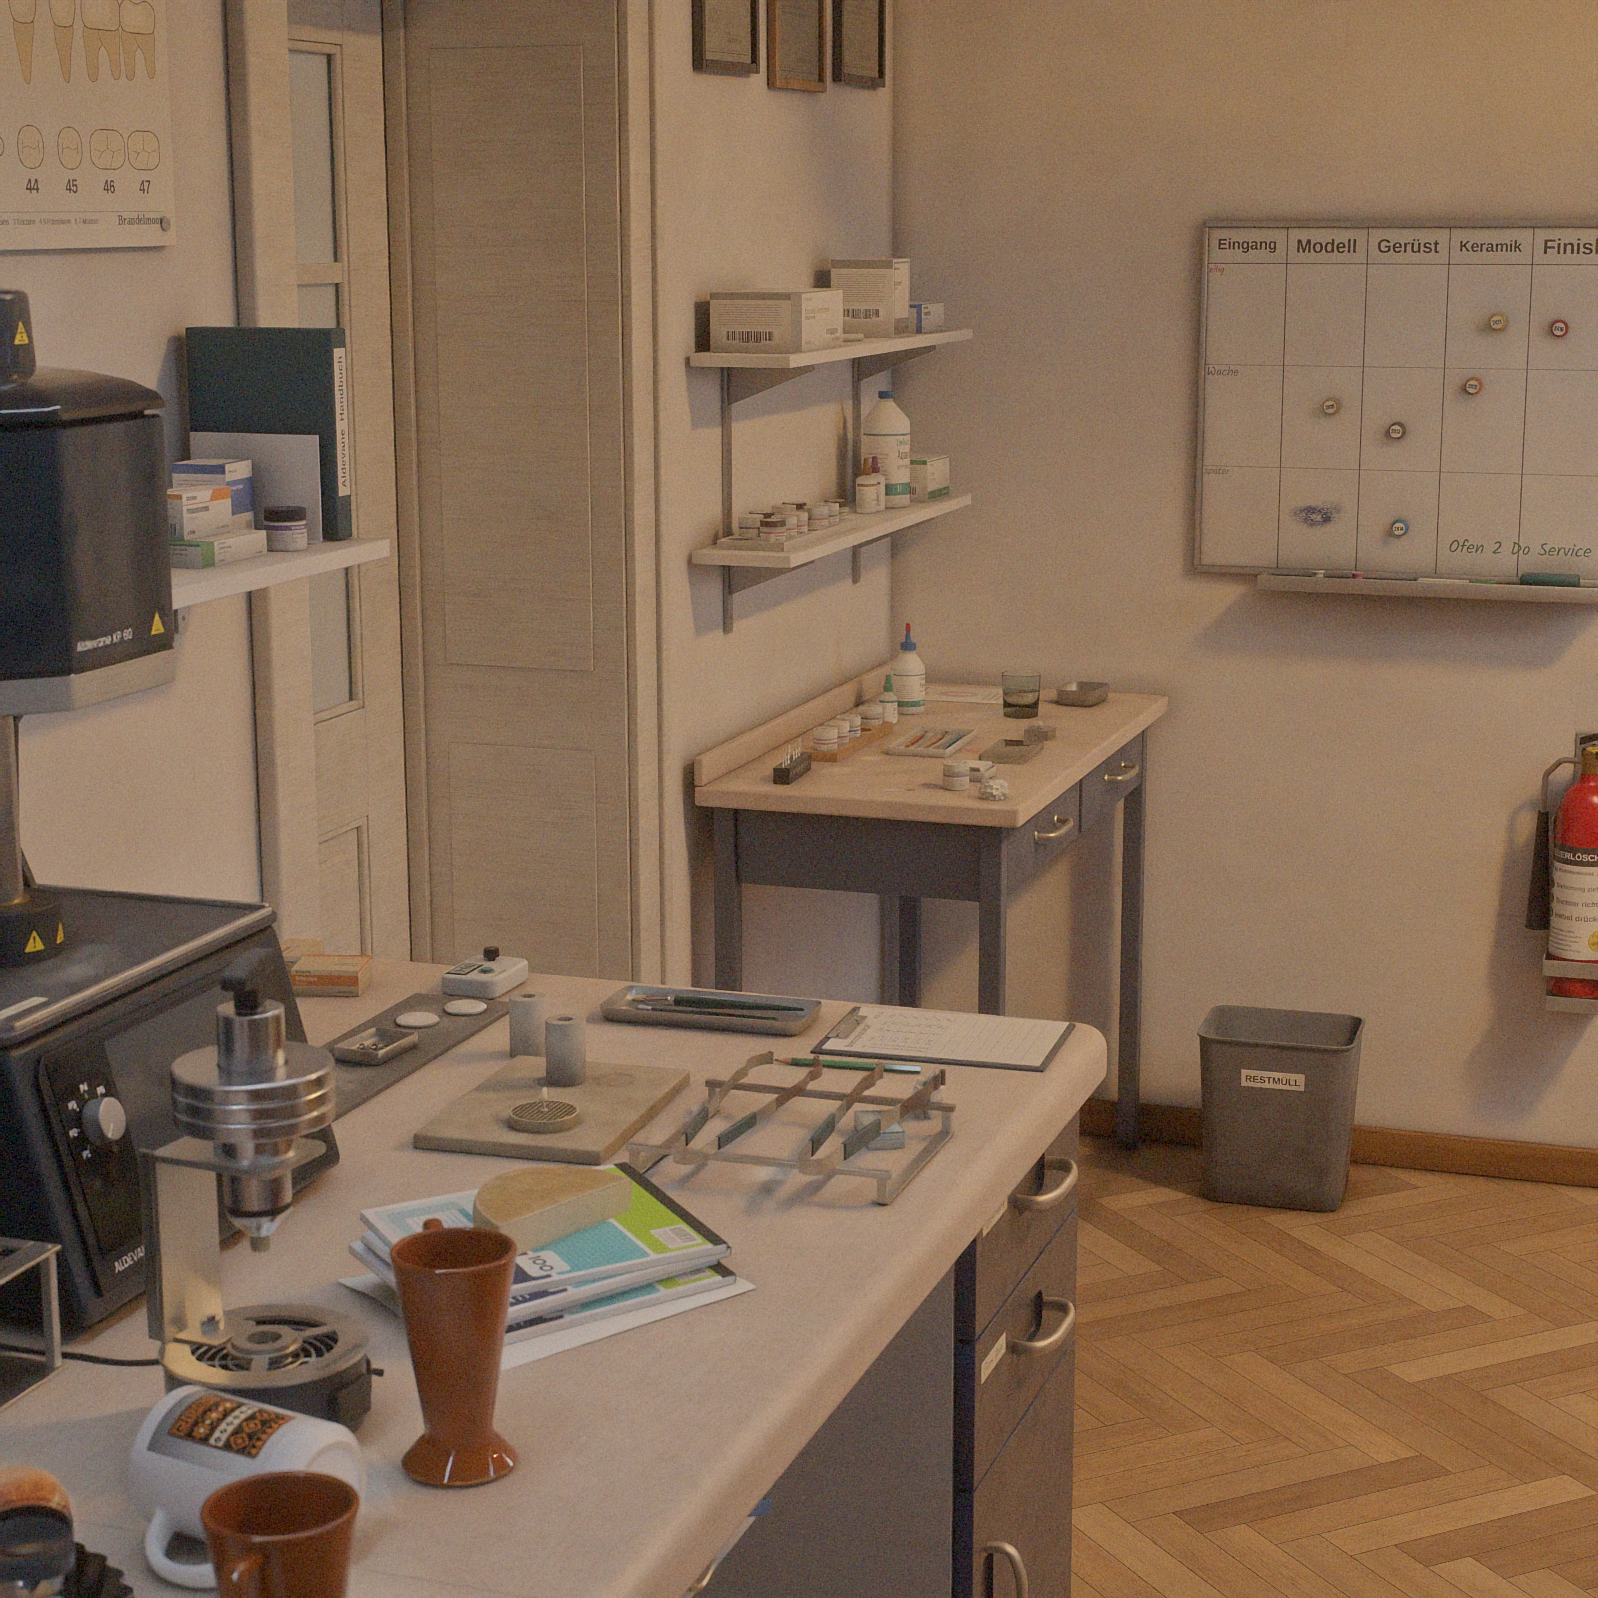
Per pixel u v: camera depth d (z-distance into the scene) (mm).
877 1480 2556
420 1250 1827
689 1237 2131
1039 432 5240
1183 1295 4655
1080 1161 5308
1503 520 4985
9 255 2689
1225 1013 5208
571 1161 2405
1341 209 4987
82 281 2805
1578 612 4987
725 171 4436
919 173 5220
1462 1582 3683
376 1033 2736
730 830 4441
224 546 2769
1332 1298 4640
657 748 4277
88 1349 2017
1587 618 4984
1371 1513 3878
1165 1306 4608
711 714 4532
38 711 2054
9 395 2020
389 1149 2443
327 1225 2261
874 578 5292
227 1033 1811
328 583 4097
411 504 4228
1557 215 4871
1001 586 5321
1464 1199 5100
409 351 4182
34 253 2727
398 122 4117
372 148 4098
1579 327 4881
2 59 2638
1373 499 5051
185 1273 1882
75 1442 1865
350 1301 2104
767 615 4751
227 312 3066
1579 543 4950
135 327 2900
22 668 2044
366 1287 2120
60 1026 2061
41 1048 2033
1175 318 5118
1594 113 4820
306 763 3260
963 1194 2347
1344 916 5228
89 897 2390
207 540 2757
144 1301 2105
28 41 2675
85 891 2400
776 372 4454
